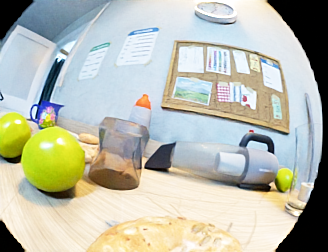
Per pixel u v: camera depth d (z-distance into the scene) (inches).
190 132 16.52
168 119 17.89
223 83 15.07
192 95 16.64
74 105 26.88
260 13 11.63
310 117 7.21
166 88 18.03
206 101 15.81
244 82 13.86
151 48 20.78
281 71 10.70
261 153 8.44
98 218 3.15
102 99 23.24
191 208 5.09
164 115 18.19
